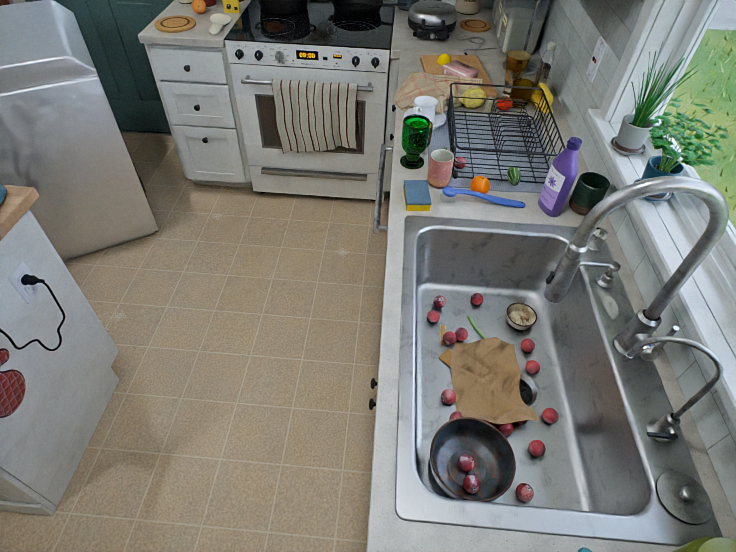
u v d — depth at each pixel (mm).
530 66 2001
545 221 1334
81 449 1747
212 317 2206
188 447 1787
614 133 1361
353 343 2128
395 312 1098
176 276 2375
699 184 722
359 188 2701
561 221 1336
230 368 2024
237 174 2701
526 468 1078
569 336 1229
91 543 1562
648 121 1248
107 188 2254
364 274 2418
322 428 1852
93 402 1800
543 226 1315
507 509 809
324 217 2713
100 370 1831
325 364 2050
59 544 1557
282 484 1705
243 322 2191
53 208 2190
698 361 931
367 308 2267
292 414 1889
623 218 1266
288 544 1575
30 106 1879
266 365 2039
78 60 1871
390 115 2382
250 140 2516
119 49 2858
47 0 2248
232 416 1876
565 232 1301
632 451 909
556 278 894
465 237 1320
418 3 2219
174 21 2242
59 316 1571
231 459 1761
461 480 1047
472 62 1992
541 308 1396
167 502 1654
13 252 1354
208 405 1906
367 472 1742
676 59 1234
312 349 2100
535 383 1229
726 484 835
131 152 3107
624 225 1258
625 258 1240
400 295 1133
